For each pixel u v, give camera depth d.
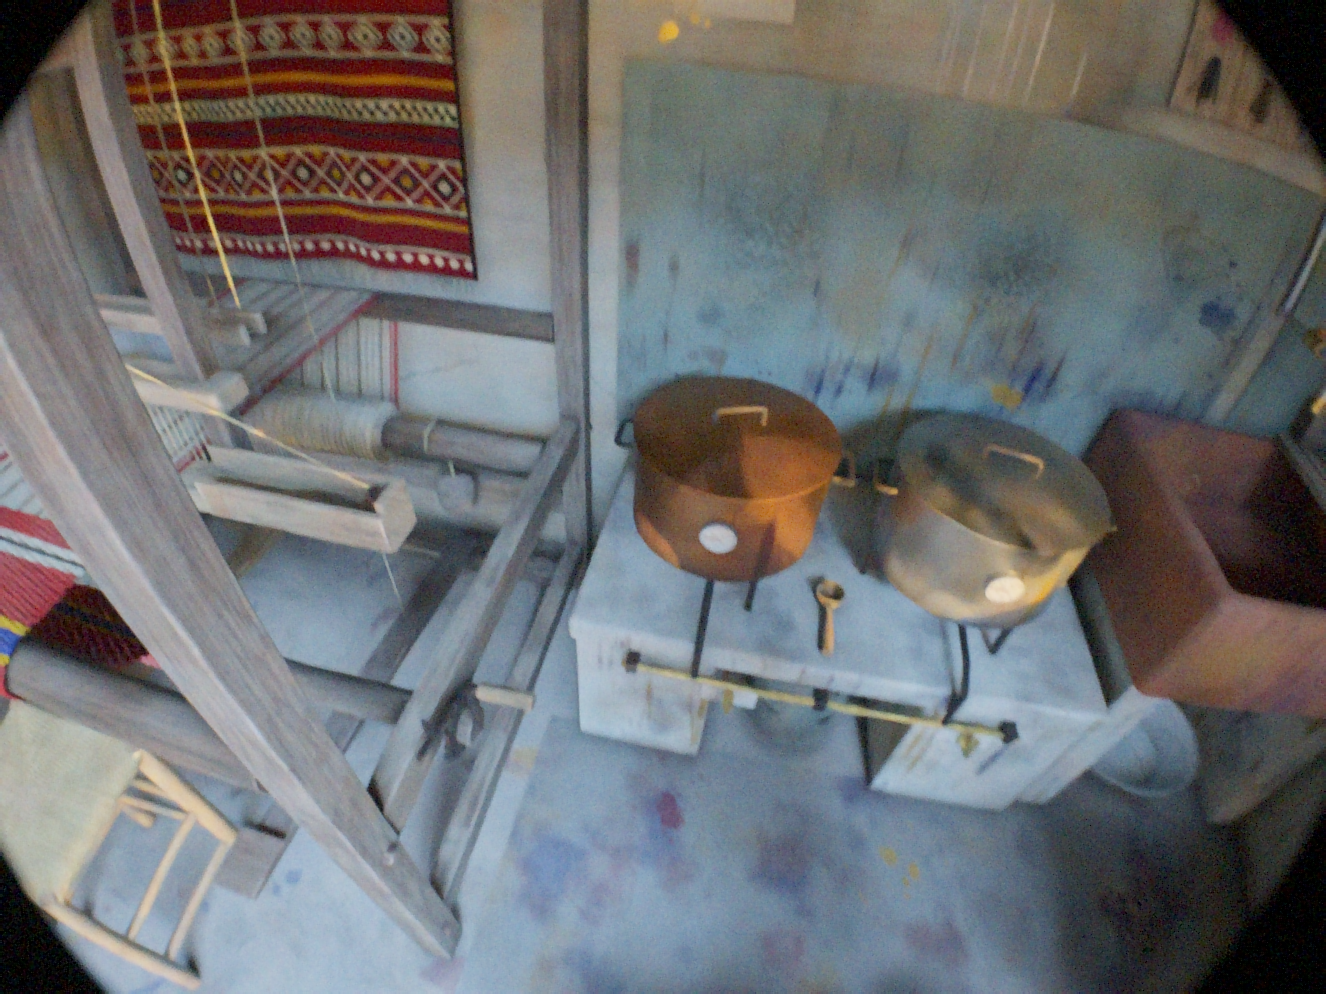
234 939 1.114
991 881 1.283
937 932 1.207
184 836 1.024
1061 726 1.125
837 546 1.383
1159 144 0.972
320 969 1.098
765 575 1.161
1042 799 1.394
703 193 1.202
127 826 1.246
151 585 0.381
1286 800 1.197
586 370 1.404
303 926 1.152
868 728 1.539
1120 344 1.215
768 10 0.986
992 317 1.242
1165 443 1.284
